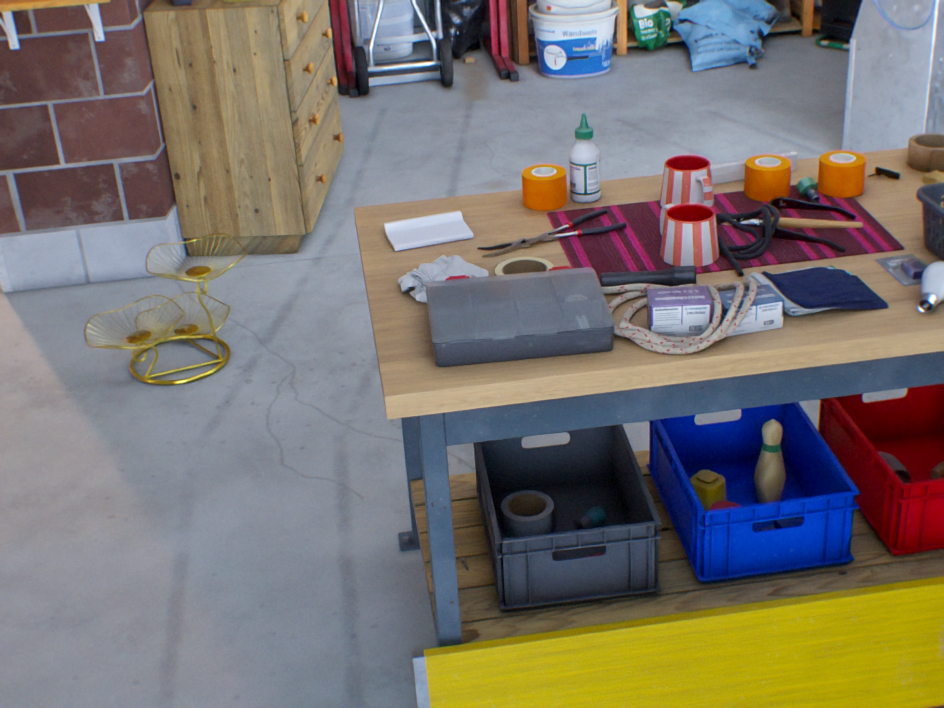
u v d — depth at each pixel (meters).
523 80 5.856
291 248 4.416
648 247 2.464
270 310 4.077
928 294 2.190
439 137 5.297
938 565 2.583
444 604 2.312
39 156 4.100
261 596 2.901
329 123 4.733
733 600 2.528
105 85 4.029
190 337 3.807
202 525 3.138
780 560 2.567
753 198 2.624
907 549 2.598
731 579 2.572
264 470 3.323
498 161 5.039
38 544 3.109
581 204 2.660
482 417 2.155
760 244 2.411
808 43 6.090
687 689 2.388
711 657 2.375
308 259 4.379
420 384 2.087
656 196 2.674
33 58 3.962
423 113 5.554
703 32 5.870
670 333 2.164
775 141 5.060
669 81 5.735
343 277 4.248
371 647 2.740
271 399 3.619
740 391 2.202
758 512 2.506
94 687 2.683
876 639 2.408
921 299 2.189
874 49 4.640
